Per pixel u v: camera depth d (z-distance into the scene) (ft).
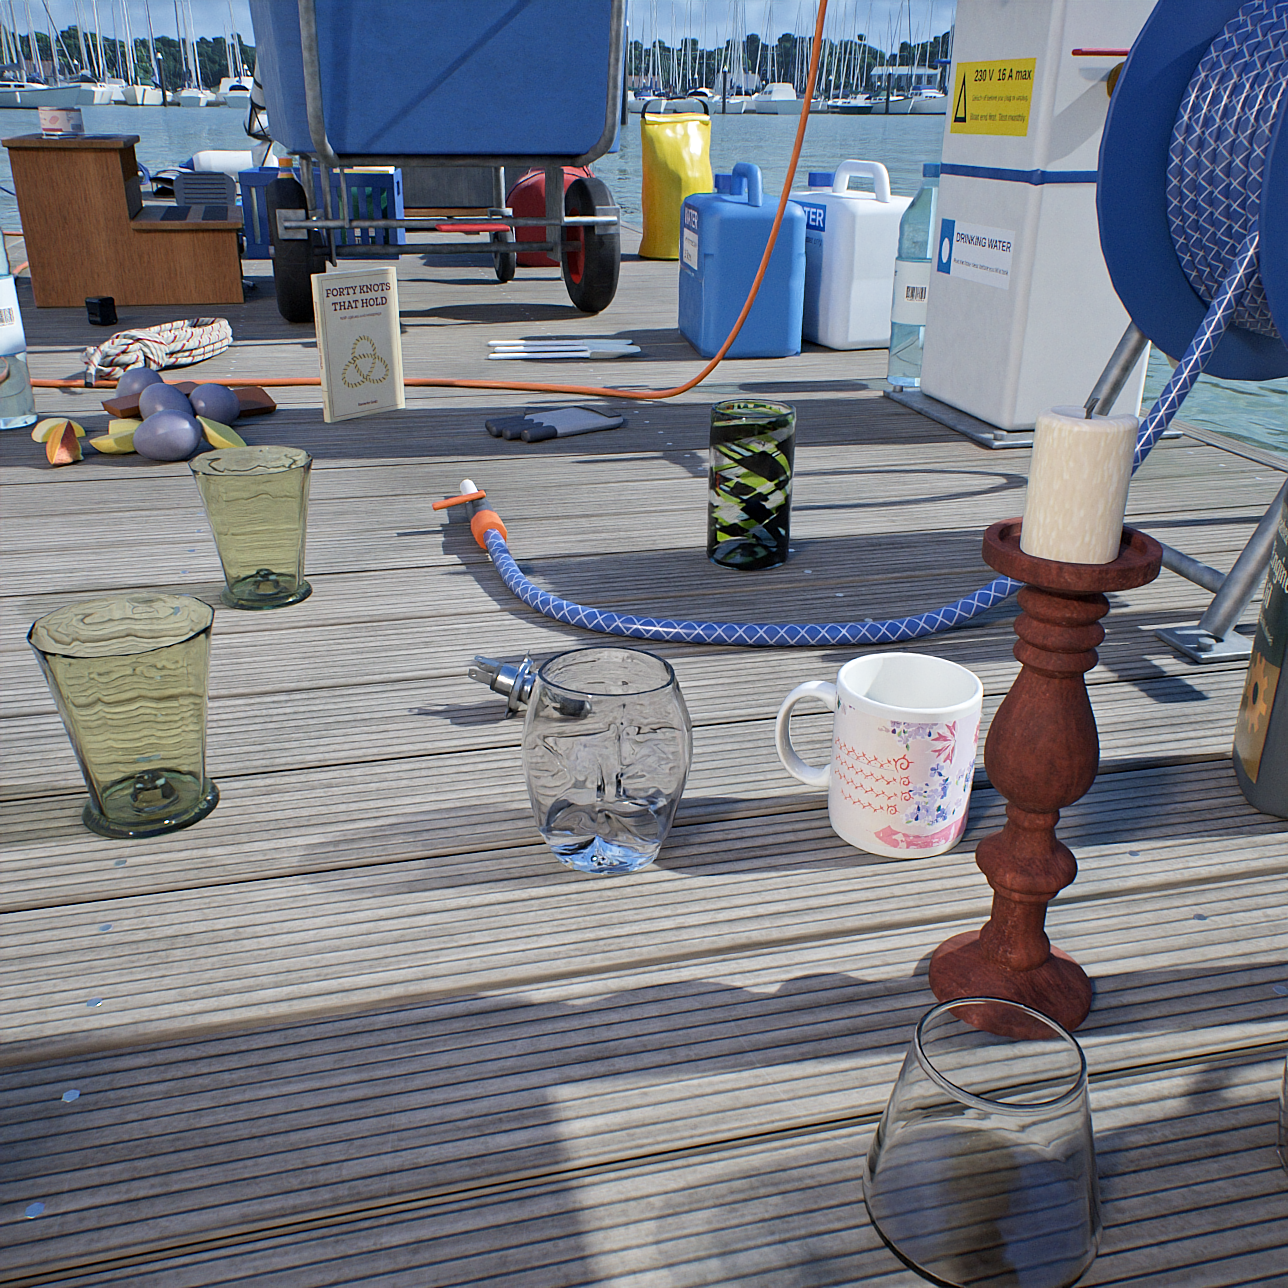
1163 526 4.339
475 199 14.055
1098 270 5.247
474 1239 1.594
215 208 9.599
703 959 2.115
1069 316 5.292
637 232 14.237
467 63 7.141
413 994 2.038
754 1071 1.872
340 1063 1.881
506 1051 1.907
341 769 2.705
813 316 7.521
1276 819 2.554
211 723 2.905
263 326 8.022
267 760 2.743
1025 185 5.103
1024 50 5.036
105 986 2.041
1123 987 2.062
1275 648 2.478
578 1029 1.953
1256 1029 1.974
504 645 3.339
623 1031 1.949
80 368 6.705
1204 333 3.229
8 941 2.149
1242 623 3.529
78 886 2.298
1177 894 2.307
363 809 2.553
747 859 2.395
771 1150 1.732
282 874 2.358
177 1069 1.869
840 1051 1.914
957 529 4.292
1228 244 3.497
